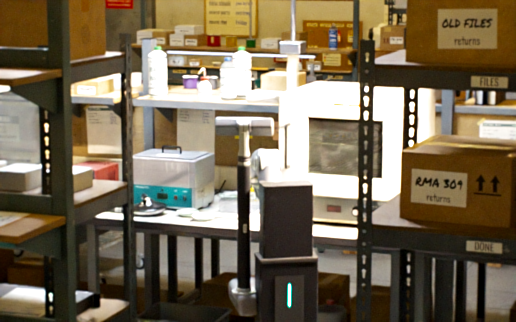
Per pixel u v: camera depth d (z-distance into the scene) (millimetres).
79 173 3980
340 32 11515
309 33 11681
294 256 4775
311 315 4810
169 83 11657
